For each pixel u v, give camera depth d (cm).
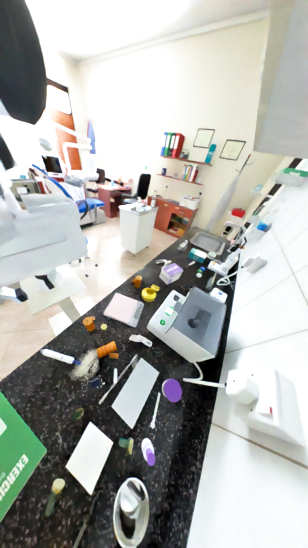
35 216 12.4
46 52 216.3
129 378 34.8
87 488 22.1
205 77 170.0
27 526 19.1
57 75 241.0
